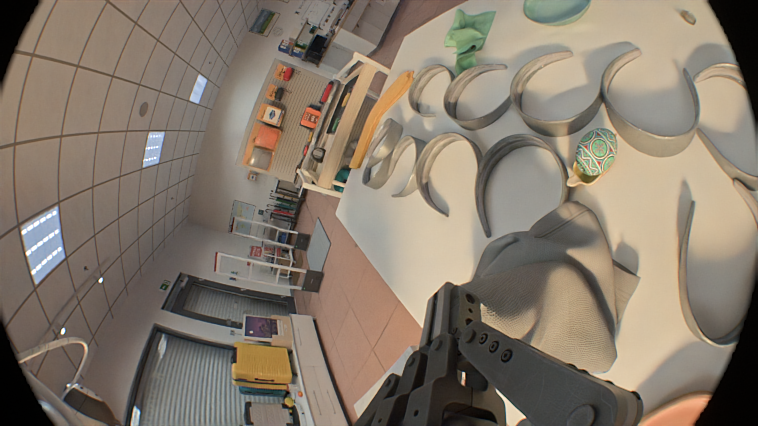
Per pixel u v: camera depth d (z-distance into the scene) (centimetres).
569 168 19.6
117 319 139.4
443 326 8.2
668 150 7.4
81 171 82.9
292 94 214.4
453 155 38.7
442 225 37.0
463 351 5.5
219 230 538.0
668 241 7.4
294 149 232.2
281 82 204.6
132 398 71.9
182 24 162.2
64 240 60.6
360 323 186.3
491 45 34.0
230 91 452.4
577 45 17.7
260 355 188.7
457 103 40.6
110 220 147.7
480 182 30.0
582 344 11.3
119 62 89.2
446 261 33.9
